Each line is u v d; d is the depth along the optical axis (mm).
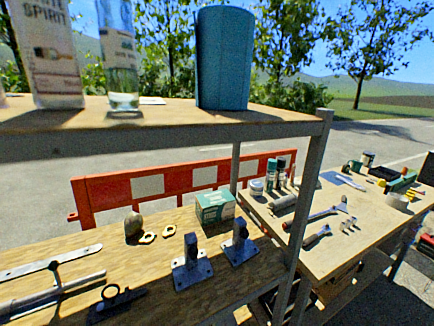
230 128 310
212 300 483
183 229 710
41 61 263
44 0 249
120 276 525
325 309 1264
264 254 629
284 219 966
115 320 429
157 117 301
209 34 397
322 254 773
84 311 441
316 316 1221
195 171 1263
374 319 1425
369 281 1479
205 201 742
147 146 254
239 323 834
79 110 310
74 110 307
